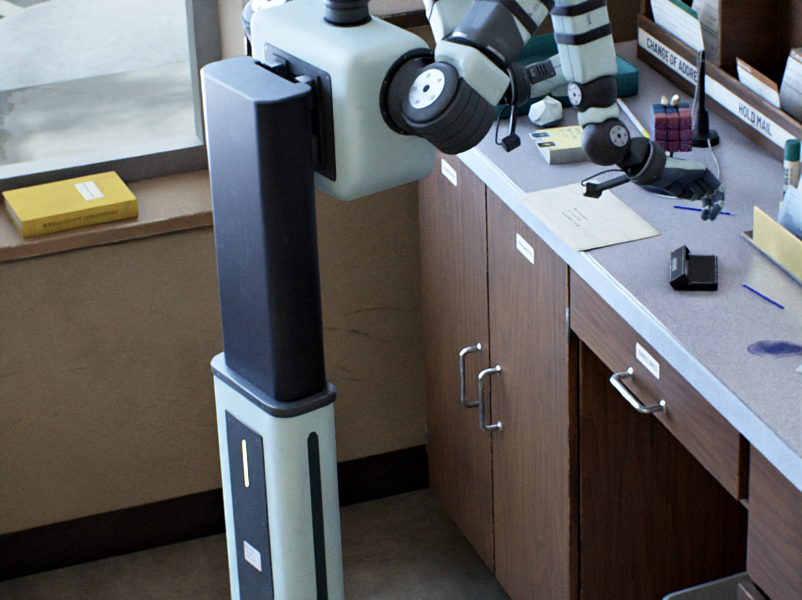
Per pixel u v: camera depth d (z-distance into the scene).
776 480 2.971
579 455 3.702
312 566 3.368
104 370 4.341
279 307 3.195
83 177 4.333
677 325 3.186
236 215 3.208
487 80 3.058
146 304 4.316
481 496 4.165
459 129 3.046
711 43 4.025
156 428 4.429
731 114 3.832
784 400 2.980
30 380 4.296
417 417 4.627
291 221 3.149
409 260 4.476
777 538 2.999
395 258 4.463
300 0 3.285
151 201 4.306
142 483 4.467
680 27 3.967
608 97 3.189
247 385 3.308
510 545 4.056
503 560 4.109
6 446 4.333
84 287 4.258
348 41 3.119
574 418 3.669
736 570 3.908
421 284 4.507
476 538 4.239
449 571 4.411
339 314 4.470
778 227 3.318
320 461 3.308
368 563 4.448
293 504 3.312
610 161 3.195
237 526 3.450
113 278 4.272
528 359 3.794
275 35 3.208
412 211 4.435
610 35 3.178
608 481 3.738
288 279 3.180
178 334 4.365
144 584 4.410
